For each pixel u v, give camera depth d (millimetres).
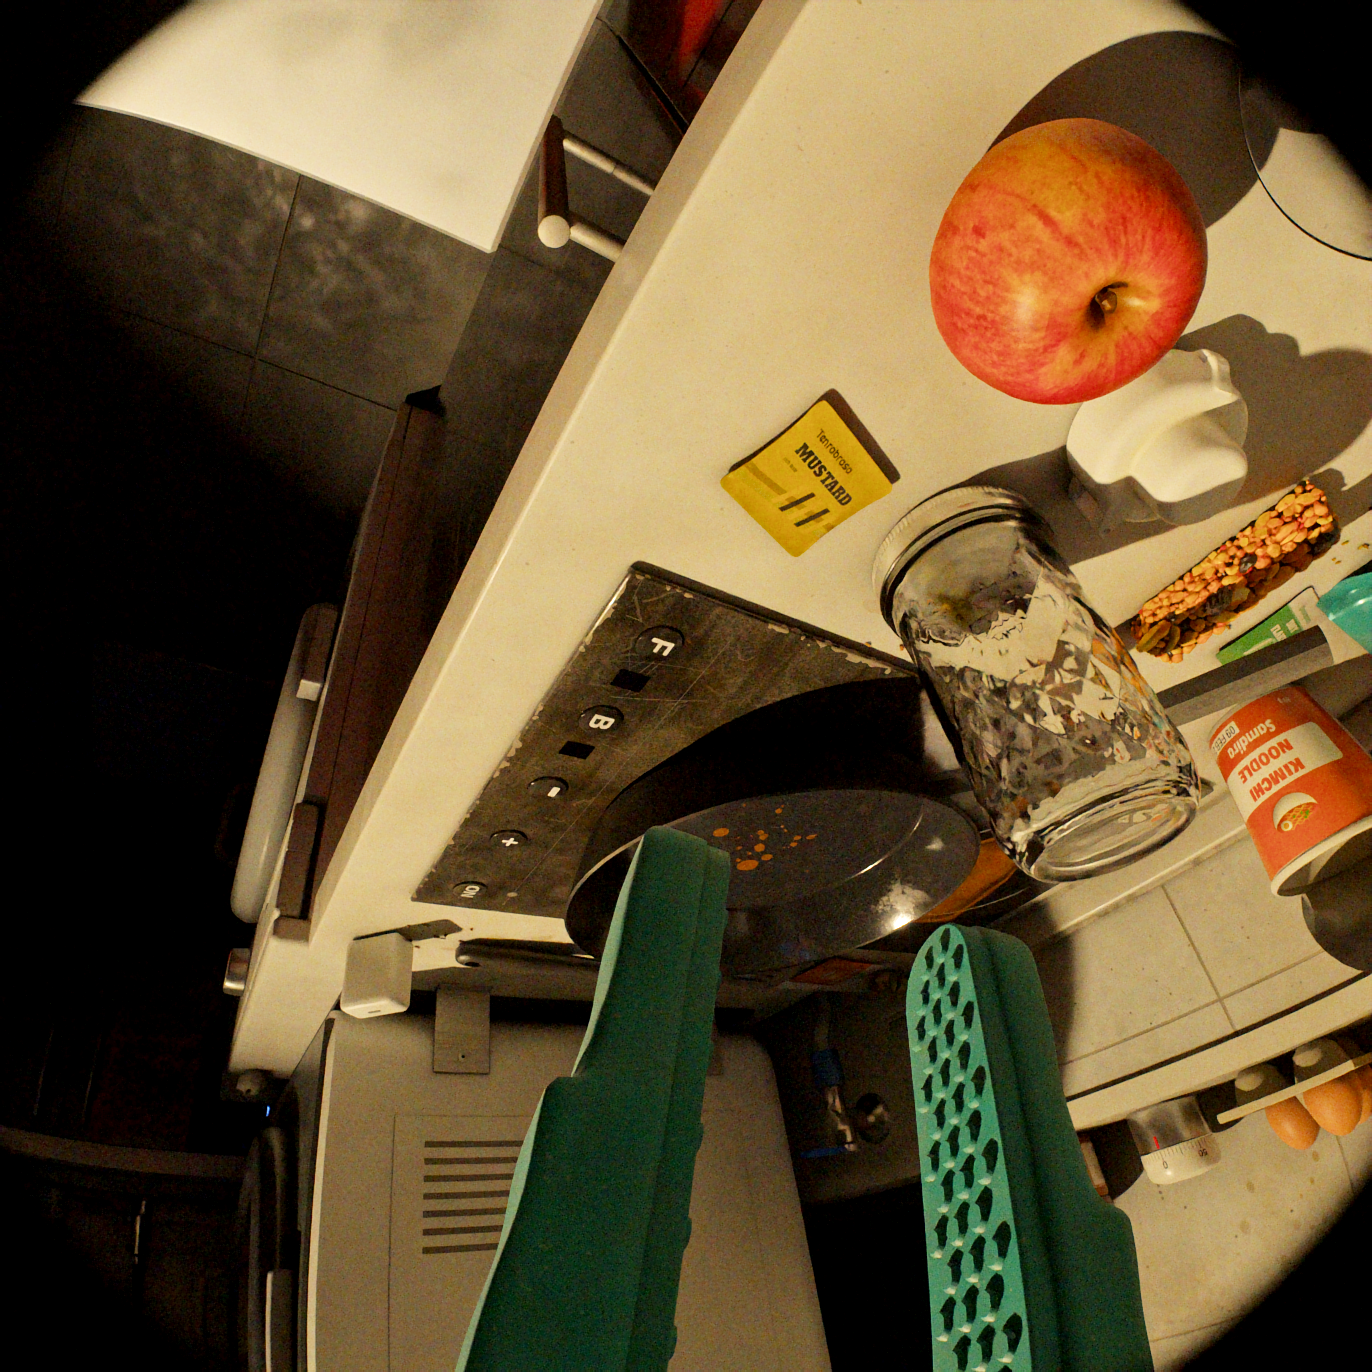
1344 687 435
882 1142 726
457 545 485
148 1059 1376
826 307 215
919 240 202
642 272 206
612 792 392
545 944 550
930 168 187
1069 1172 67
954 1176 73
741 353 223
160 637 1363
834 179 187
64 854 1516
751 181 185
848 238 200
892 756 373
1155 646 345
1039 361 168
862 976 723
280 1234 521
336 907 462
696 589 295
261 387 1036
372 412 1097
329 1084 550
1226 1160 544
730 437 245
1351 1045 462
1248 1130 538
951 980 90
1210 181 193
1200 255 151
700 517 268
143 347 955
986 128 180
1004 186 155
